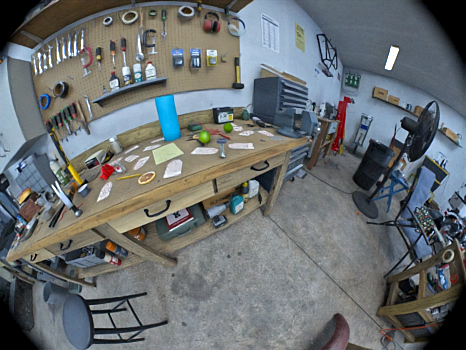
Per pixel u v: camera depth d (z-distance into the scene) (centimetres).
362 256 54.2
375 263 40.5
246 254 85.9
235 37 54.3
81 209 19.2
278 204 128.4
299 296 49.4
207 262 80.6
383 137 147.3
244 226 109.1
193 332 31.7
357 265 50.1
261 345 22.8
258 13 41.5
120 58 29.2
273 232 100.9
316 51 94.3
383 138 148.2
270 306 47.9
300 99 85.6
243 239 97.9
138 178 32.7
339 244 74.7
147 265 70.9
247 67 78.7
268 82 74.6
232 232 104.4
